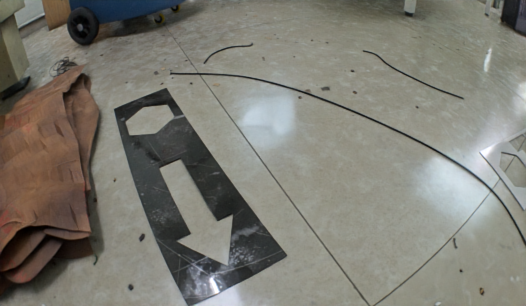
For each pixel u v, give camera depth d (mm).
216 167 401
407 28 878
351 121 472
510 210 296
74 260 283
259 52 692
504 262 238
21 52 682
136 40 852
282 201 357
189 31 858
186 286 269
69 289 250
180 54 716
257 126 471
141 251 303
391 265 276
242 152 426
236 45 735
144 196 364
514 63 746
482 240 273
